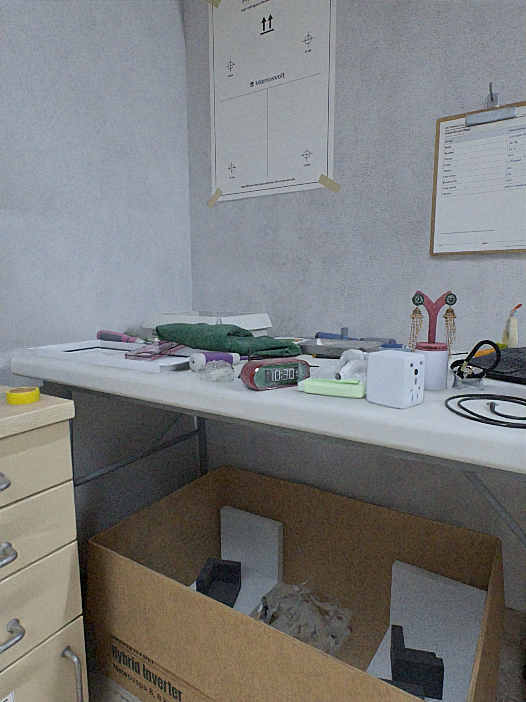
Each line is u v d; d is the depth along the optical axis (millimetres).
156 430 1429
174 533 1223
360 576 1187
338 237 1210
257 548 1316
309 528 1255
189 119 1429
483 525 1104
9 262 997
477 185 999
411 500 1196
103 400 1244
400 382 540
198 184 1444
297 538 1282
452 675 978
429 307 650
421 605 1063
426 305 649
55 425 739
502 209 978
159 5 1301
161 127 1345
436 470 1149
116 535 1049
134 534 1097
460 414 517
